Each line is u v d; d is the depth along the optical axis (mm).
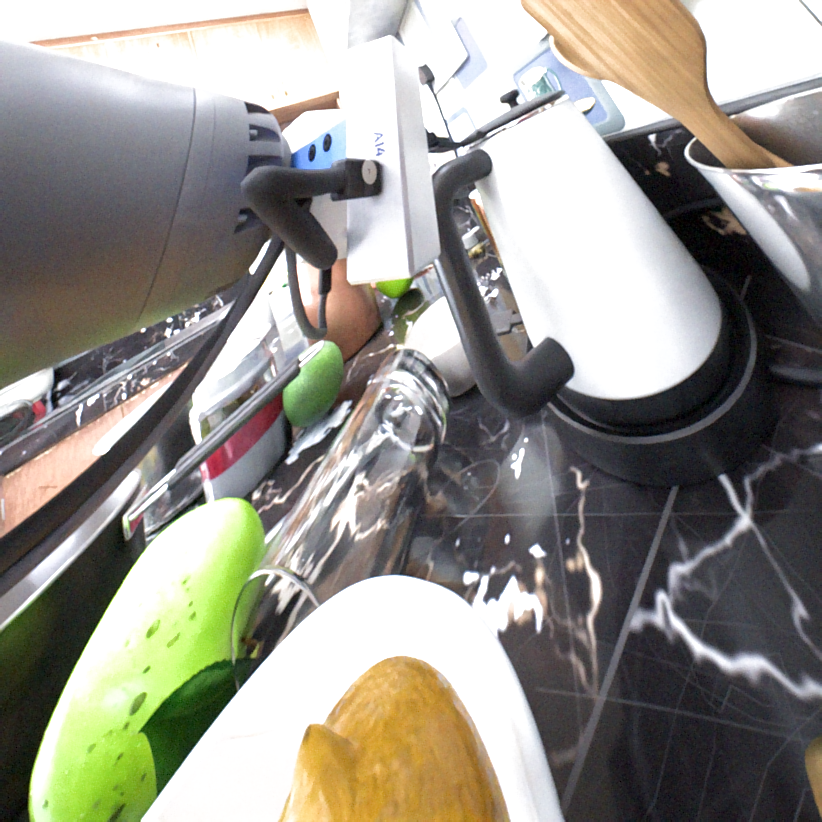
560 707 105
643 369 160
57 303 74
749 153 112
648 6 95
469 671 87
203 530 160
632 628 112
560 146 204
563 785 92
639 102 281
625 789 88
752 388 150
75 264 75
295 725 97
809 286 112
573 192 192
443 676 72
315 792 54
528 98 415
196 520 164
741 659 97
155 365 1139
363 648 103
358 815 52
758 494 128
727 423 142
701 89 105
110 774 114
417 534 175
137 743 118
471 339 156
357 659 103
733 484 134
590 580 128
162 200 90
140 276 86
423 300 477
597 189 194
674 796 84
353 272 86
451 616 93
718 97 226
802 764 81
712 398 156
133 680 125
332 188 72
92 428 1038
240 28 2070
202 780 89
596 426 168
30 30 1524
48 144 75
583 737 98
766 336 185
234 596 148
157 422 84
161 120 99
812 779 78
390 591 105
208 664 133
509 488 175
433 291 491
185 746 118
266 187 55
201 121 108
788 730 85
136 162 88
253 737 94
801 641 96
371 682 67
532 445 191
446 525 172
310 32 2279
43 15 1487
